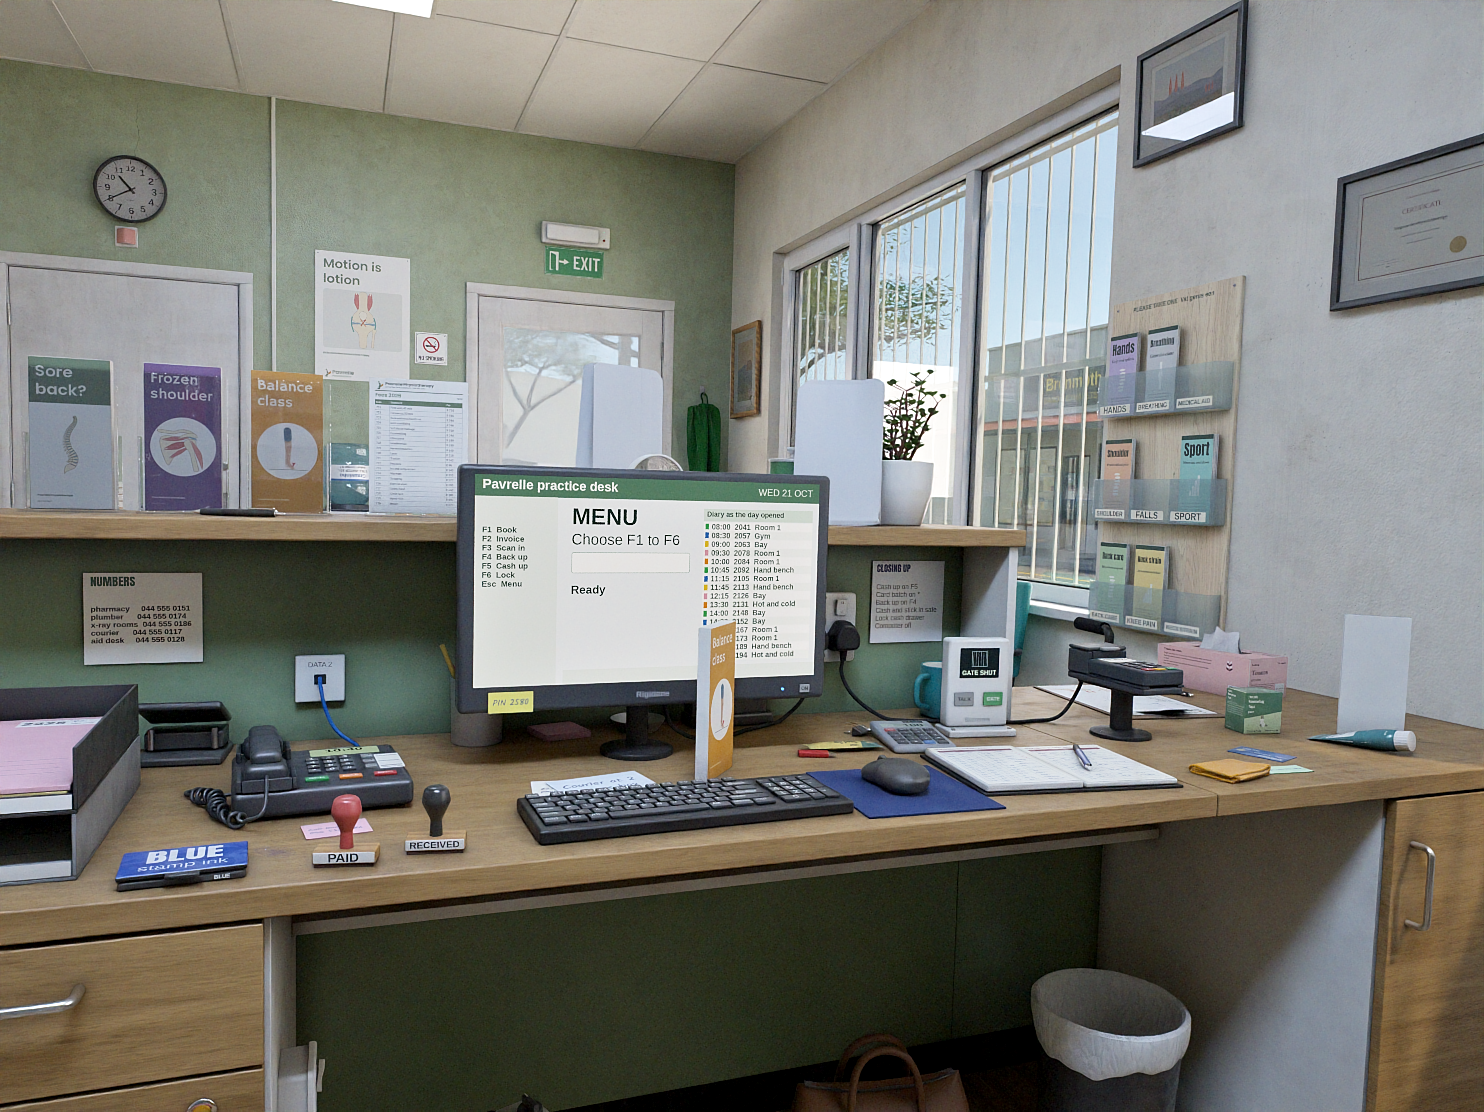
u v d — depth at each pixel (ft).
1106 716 6.293
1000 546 5.945
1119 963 6.831
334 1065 5.365
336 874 3.415
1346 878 5.290
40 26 13.283
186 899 3.220
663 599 4.851
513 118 16.138
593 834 3.803
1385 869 5.106
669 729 5.642
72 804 3.294
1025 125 10.659
